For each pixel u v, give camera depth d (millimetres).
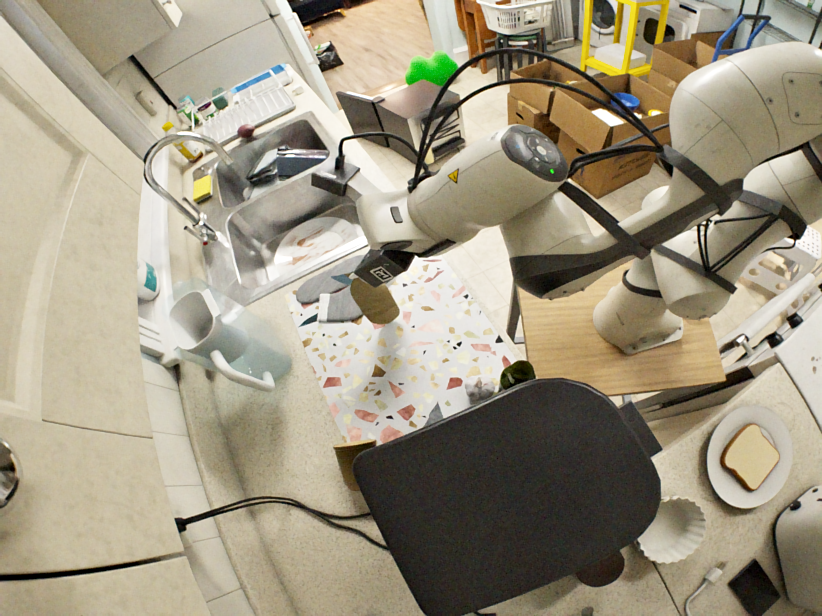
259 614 439
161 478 157
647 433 270
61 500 96
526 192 288
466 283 740
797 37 1069
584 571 382
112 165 253
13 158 138
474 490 279
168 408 602
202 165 1200
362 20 3860
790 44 135
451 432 306
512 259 379
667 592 393
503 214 319
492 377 643
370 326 743
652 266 549
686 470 485
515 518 261
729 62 183
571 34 2471
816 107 143
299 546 574
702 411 804
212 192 1096
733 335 796
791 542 311
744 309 1351
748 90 175
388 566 530
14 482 65
